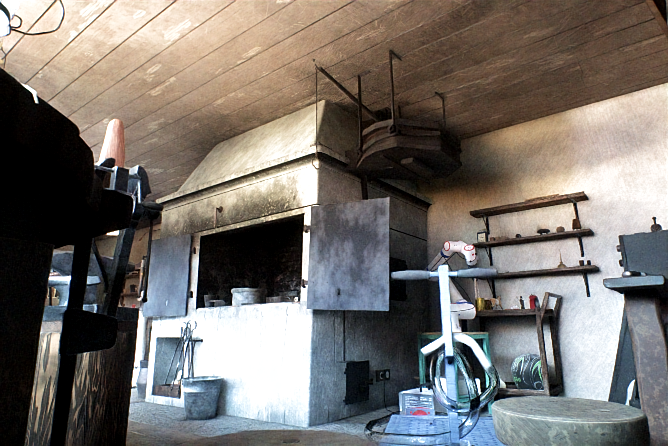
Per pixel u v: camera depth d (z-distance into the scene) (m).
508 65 3.176
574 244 3.615
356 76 3.291
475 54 3.045
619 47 2.986
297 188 3.261
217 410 3.351
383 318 3.646
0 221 0.694
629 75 3.319
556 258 3.679
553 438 0.878
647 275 1.227
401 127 2.925
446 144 3.002
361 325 3.384
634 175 3.446
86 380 1.597
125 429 1.728
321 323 3.019
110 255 8.562
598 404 1.042
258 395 3.118
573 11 2.643
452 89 3.495
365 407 3.316
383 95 3.562
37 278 0.709
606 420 0.862
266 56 3.040
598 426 0.857
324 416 2.941
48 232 1.039
